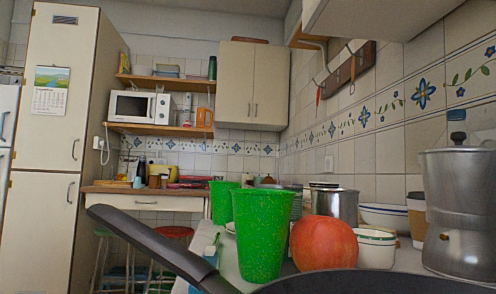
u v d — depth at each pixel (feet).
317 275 0.716
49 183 5.543
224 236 1.717
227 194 2.066
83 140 5.697
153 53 8.116
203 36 8.326
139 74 7.291
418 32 2.456
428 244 1.249
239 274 1.072
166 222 7.631
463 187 1.143
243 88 7.124
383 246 1.060
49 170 5.567
